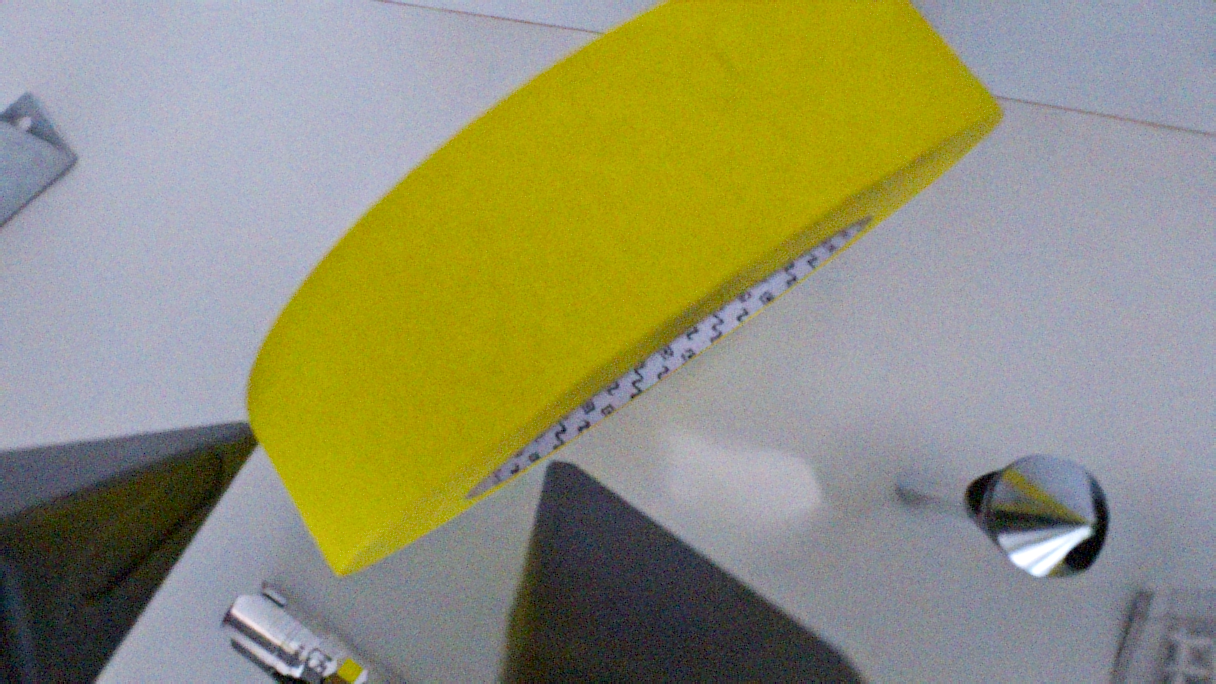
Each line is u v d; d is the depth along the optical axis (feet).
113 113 0.633
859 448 0.538
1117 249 0.551
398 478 0.191
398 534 0.264
